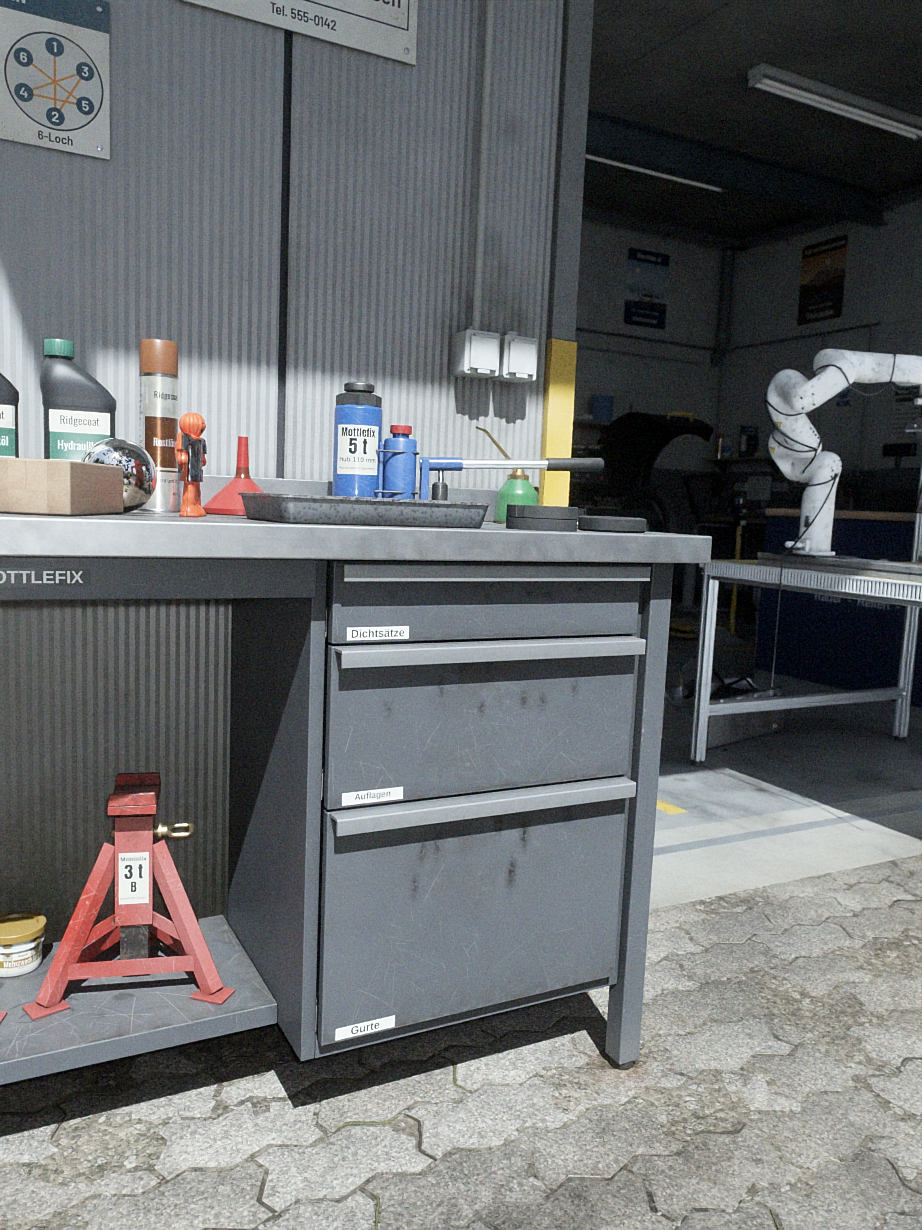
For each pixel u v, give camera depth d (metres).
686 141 6.852
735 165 7.100
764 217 8.563
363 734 1.215
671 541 1.352
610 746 1.405
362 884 1.243
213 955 1.471
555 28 1.737
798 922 2.083
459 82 1.664
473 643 1.269
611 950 1.458
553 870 1.386
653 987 1.771
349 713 1.203
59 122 1.382
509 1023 1.628
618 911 1.478
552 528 1.287
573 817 1.390
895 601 2.598
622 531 1.357
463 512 1.237
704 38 5.376
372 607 1.199
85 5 1.378
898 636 4.118
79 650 1.493
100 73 1.398
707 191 7.934
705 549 1.383
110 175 1.426
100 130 1.408
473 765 1.299
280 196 1.546
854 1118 1.410
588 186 7.936
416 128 1.639
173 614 1.553
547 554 1.257
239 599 1.481
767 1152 1.326
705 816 2.782
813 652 4.529
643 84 5.990
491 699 1.298
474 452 1.771
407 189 1.646
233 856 1.545
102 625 1.503
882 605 4.186
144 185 1.450
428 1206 1.198
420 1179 1.245
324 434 1.634
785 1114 1.413
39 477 1.025
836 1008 1.726
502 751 1.318
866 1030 1.654
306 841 1.218
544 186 1.768
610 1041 1.516
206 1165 1.256
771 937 2.002
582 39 1.751
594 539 1.289
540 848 1.370
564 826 1.385
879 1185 1.270
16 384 1.405
